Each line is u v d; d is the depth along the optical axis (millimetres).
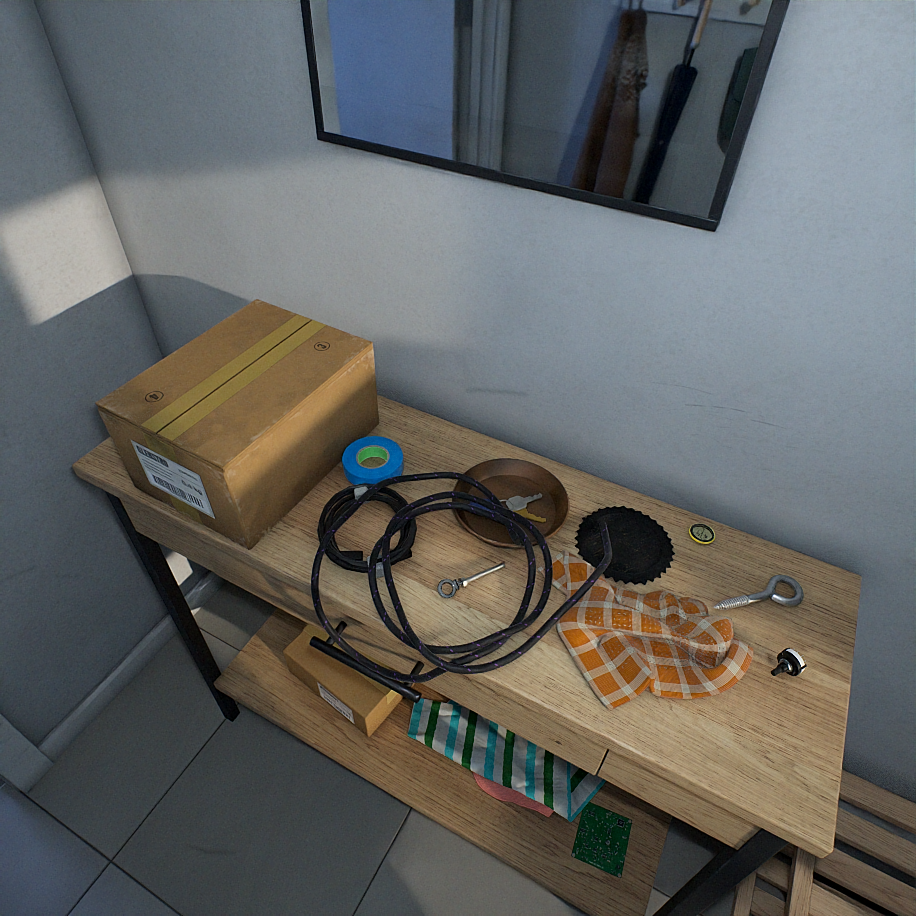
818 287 614
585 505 843
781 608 739
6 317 970
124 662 1458
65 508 1183
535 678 672
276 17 708
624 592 728
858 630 849
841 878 908
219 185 905
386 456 884
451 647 684
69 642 1303
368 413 907
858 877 910
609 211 665
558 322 777
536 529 770
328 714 1259
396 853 1259
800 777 608
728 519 839
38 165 936
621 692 657
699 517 833
